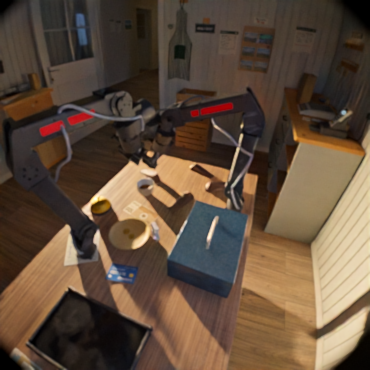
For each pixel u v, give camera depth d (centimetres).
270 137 280.5
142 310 52.8
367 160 115.2
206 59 253.2
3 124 37.7
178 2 226.2
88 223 58.5
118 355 43.0
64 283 57.3
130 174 100.1
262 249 167.0
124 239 70.0
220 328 49.7
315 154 129.0
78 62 266.0
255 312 128.3
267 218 181.8
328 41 196.7
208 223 65.4
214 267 53.7
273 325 121.5
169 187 93.1
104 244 68.7
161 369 42.3
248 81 251.6
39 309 50.8
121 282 58.7
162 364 43.2
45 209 195.2
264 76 241.5
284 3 192.0
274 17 203.7
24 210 192.7
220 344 46.7
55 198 47.5
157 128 70.0
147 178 88.6
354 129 138.2
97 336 45.9
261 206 206.6
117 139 67.2
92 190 219.4
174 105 66.9
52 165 253.8
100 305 51.7
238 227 64.4
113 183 94.3
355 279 98.3
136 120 54.8
